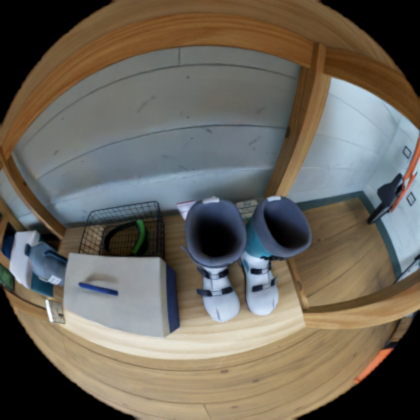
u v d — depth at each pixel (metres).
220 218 0.313
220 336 0.309
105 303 0.218
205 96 0.299
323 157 0.533
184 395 0.179
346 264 0.603
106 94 0.214
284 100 0.323
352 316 0.140
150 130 0.342
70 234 0.484
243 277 0.438
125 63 0.168
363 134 0.417
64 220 0.512
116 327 0.185
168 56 0.190
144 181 0.479
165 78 0.238
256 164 0.518
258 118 0.371
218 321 0.343
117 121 0.287
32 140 0.146
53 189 0.348
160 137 0.367
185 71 0.234
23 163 0.160
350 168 0.631
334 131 0.416
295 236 0.250
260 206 0.247
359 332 0.264
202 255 0.192
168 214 0.658
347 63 0.082
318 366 0.222
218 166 0.497
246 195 0.655
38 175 0.257
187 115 0.334
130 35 0.080
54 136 0.209
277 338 0.289
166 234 0.535
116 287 0.252
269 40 0.130
